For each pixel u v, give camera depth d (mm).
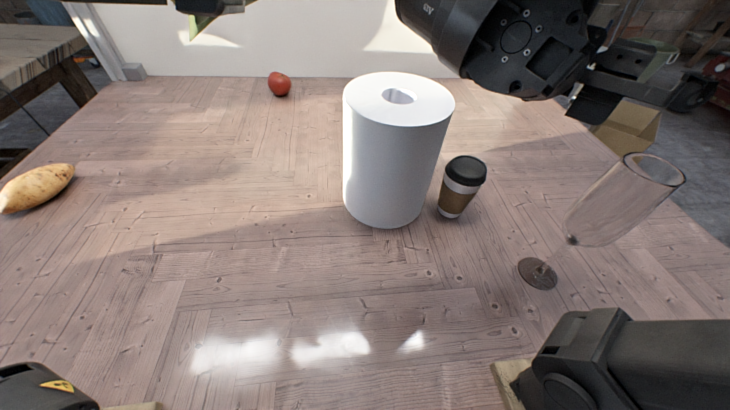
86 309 364
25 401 184
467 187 426
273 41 777
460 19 154
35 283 383
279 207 497
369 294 396
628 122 1664
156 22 718
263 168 566
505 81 160
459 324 374
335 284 404
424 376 331
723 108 2677
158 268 407
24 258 407
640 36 3480
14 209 442
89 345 336
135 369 322
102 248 424
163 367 324
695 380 158
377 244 455
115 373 318
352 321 370
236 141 622
